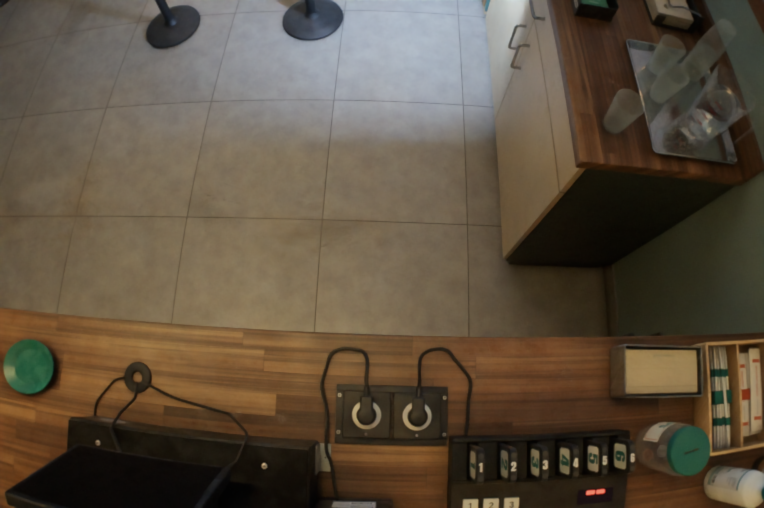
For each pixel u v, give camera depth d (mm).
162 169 1947
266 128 2018
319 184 1947
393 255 1870
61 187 1909
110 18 2220
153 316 1761
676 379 775
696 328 1220
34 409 758
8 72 2115
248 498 645
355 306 1806
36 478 442
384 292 1826
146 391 786
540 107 1326
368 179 1960
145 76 2095
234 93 2070
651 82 1065
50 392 771
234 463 642
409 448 779
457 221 1921
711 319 1151
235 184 1935
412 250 1878
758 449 783
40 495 409
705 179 1017
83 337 807
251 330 828
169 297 1786
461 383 815
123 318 1752
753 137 957
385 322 1793
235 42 2162
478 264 1872
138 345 809
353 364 818
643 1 1157
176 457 657
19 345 781
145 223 1872
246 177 1946
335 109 2056
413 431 777
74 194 1901
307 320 1784
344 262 1854
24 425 747
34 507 394
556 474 740
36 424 750
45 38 2186
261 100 2061
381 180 1961
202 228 1874
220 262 1836
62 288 1773
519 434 791
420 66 2142
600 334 1805
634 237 1482
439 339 836
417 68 2138
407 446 780
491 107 2089
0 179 1914
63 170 1935
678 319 1319
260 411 787
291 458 667
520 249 1650
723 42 1048
